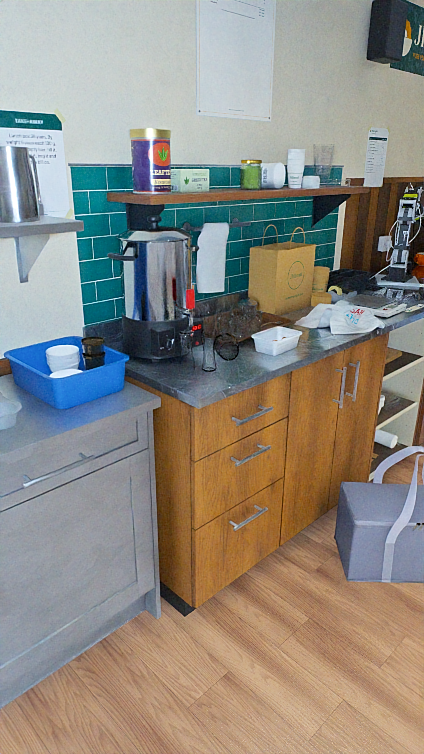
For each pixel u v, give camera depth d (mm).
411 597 1972
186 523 1684
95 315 1876
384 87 2733
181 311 1682
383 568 2014
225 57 1961
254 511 1876
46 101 1555
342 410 2132
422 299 2609
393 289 2706
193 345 1778
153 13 1715
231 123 2076
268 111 2192
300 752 1449
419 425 2803
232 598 1963
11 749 1452
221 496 1711
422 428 2811
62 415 1411
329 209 2536
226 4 1899
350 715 1547
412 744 1471
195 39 1854
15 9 1430
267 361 1751
